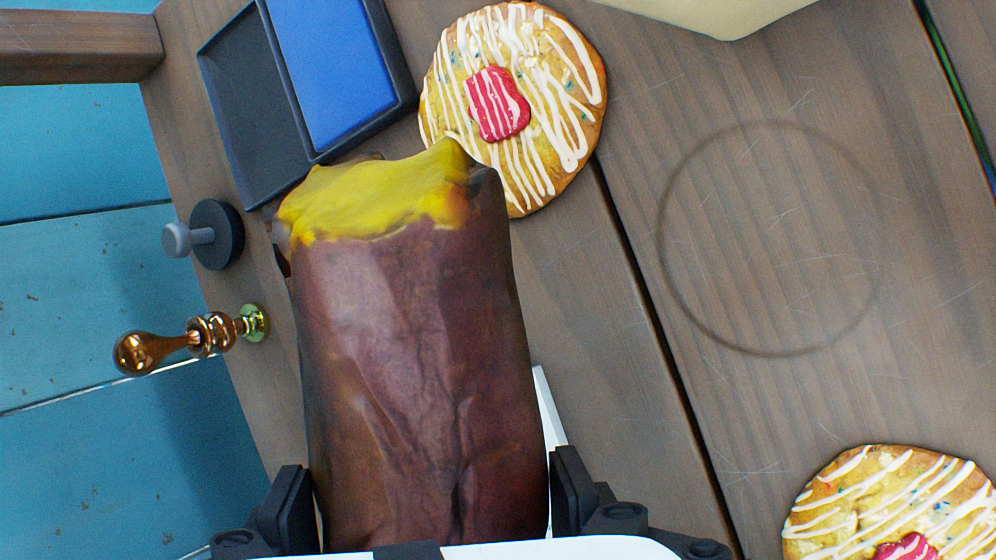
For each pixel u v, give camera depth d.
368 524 0.198
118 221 0.636
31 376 0.537
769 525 0.333
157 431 0.606
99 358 0.586
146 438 0.597
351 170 0.208
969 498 0.274
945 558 0.278
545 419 0.377
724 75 0.312
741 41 0.306
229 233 0.474
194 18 0.484
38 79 0.454
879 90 0.280
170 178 0.522
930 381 0.287
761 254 0.317
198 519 0.608
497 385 0.202
